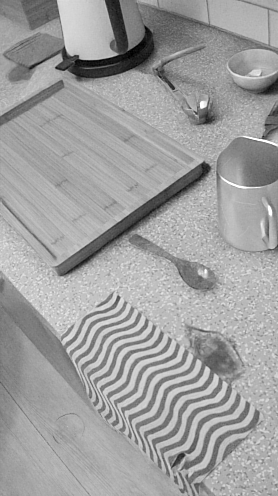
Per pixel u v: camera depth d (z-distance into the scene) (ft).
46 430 4.908
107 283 2.115
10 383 5.311
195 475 1.558
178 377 1.787
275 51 2.983
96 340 1.945
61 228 2.326
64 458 4.697
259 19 2.944
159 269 2.112
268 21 2.900
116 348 1.902
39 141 2.777
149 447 1.761
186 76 2.968
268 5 2.822
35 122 2.901
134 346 1.899
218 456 1.588
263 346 1.808
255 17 2.958
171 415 1.706
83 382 2.012
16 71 3.379
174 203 2.332
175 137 2.627
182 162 2.456
